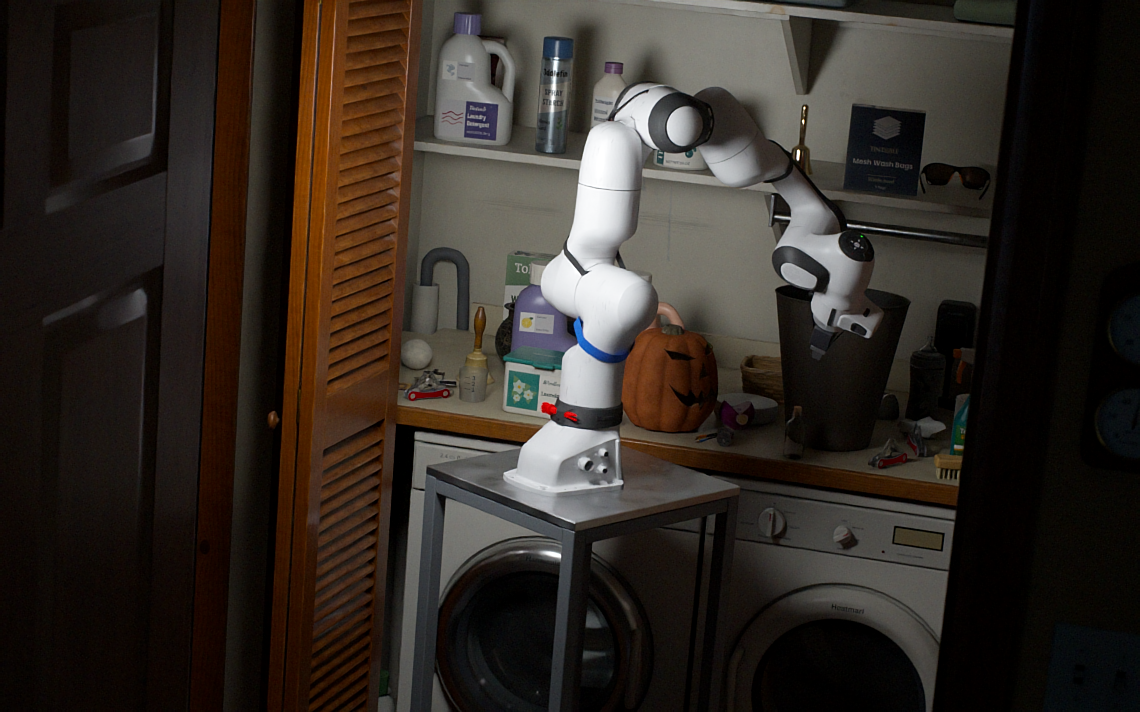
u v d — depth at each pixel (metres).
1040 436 2.668
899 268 5.218
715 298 5.335
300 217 4.248
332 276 4.304
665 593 4.725
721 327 5.345
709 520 4.667
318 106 4.198
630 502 4.119
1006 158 2.615
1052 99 2.577
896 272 5.222
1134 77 2.564
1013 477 2.670
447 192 5.440
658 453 4.643
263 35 4.517
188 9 2.731
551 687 4.064
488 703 4.837
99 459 2.641
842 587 4.641
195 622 4.787
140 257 2.683
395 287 4.578
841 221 4.350
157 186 2.706
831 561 4.627
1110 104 2.576
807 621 4.620
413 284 5.434
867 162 4.830
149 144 2.679
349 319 4.414
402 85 4.480
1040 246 2.612
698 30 5.222
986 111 5.104
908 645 4.573
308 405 4.317
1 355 2.359
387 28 4.371
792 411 4.714
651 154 5.095
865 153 4.827
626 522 4.073
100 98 2.520
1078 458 2.662
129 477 2.736
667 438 4.690
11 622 2.462
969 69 5.095
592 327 4.117
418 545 4.836
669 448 4.636
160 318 2.769
